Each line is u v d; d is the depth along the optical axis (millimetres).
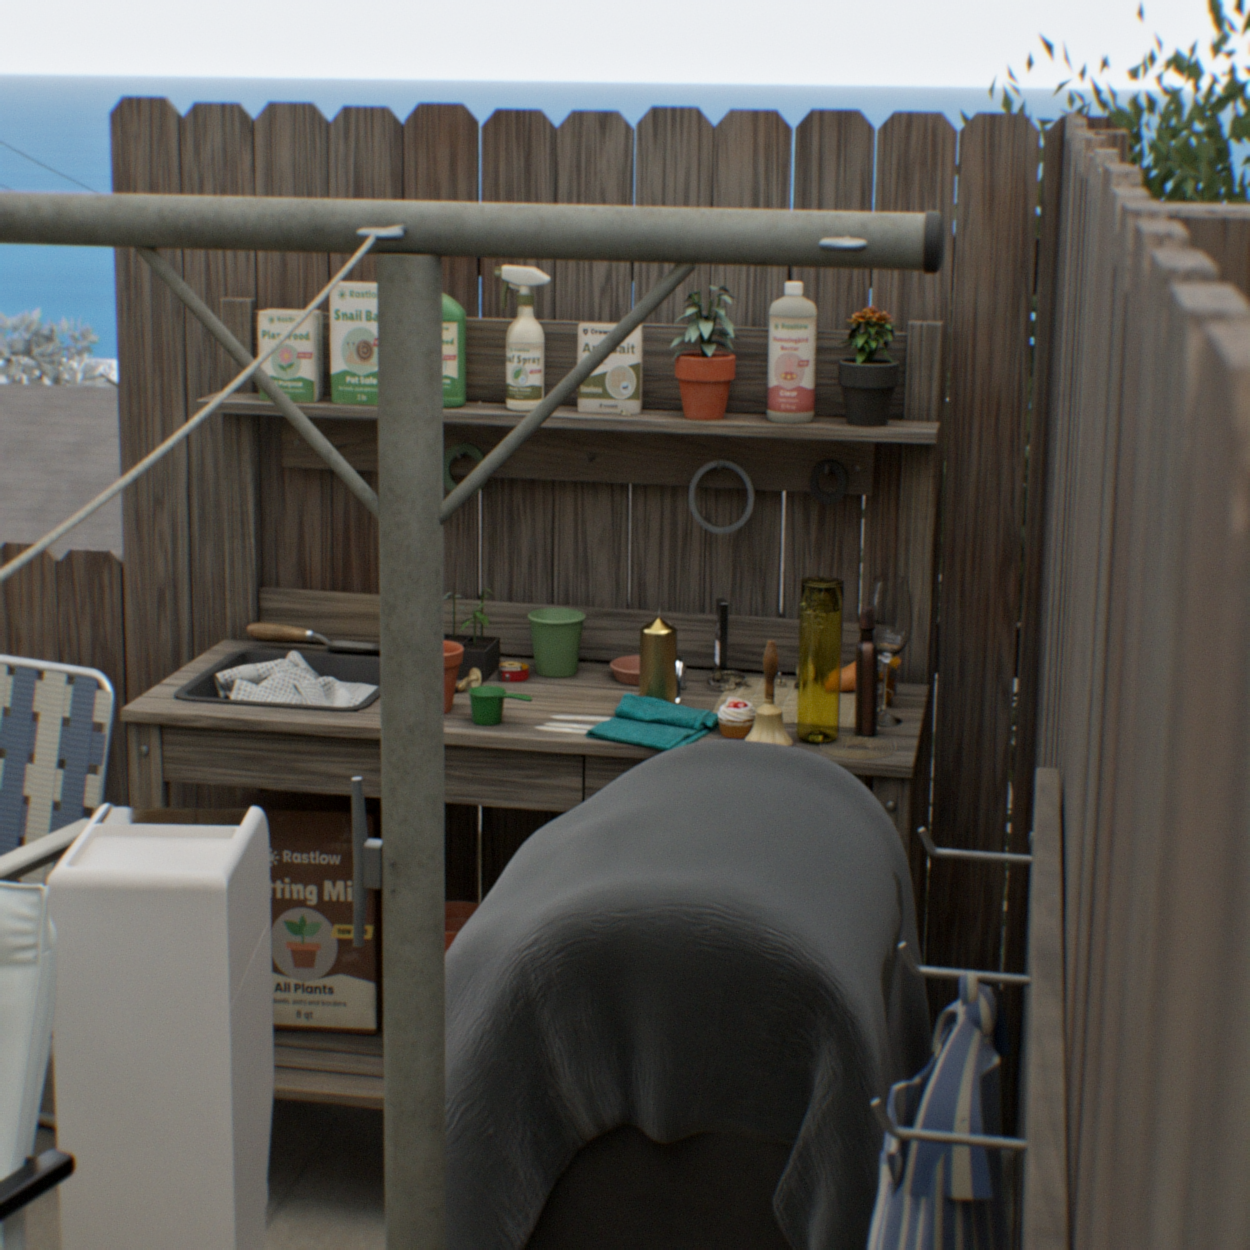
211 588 4485
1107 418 1093
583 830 2800
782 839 2709
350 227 1993
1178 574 540
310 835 4178
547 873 2739
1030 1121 1169
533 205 1974
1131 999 648
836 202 4092
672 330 4135
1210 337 473
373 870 2122
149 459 1434
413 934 2106
